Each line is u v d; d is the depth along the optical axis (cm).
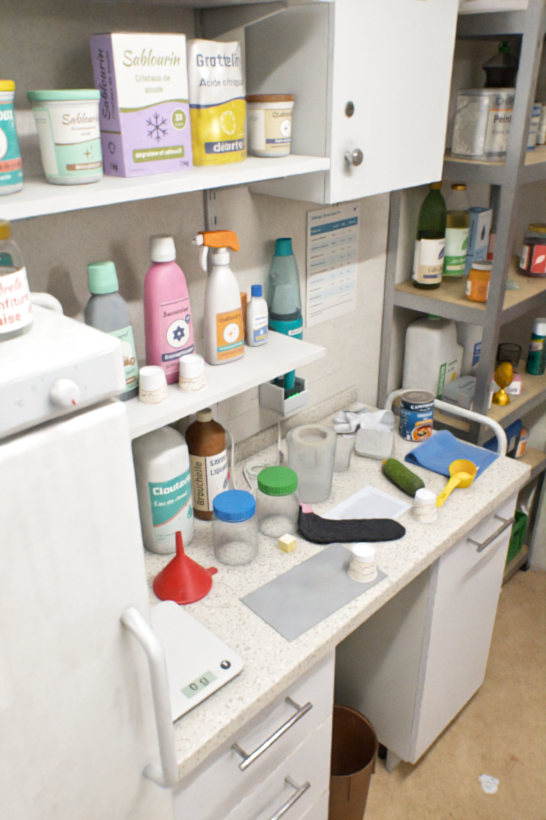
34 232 116.3
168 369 126.1
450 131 197.9
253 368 134.7
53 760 73.0
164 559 138.3
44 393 58.2
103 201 95.8
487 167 164.6
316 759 135.9
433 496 148.3
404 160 147.4
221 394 125.5
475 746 197.9
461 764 192.8
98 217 124.2
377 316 200.2
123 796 83.9
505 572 250.8
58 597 66.5
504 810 180.8
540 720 205.5
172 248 119.2
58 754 73.3
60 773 74.4
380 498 156.9
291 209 160.0
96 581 69.5
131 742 81.7
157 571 135.1
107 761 79.6
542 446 249.3
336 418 183.8
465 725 204.2
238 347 137.1
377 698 182.3
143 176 107.9
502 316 179.0
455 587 162.7
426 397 179.1
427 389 206.1
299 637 118.9
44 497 61.7
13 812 71.1
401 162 146.9
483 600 181.0
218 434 141.8
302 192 137.9
